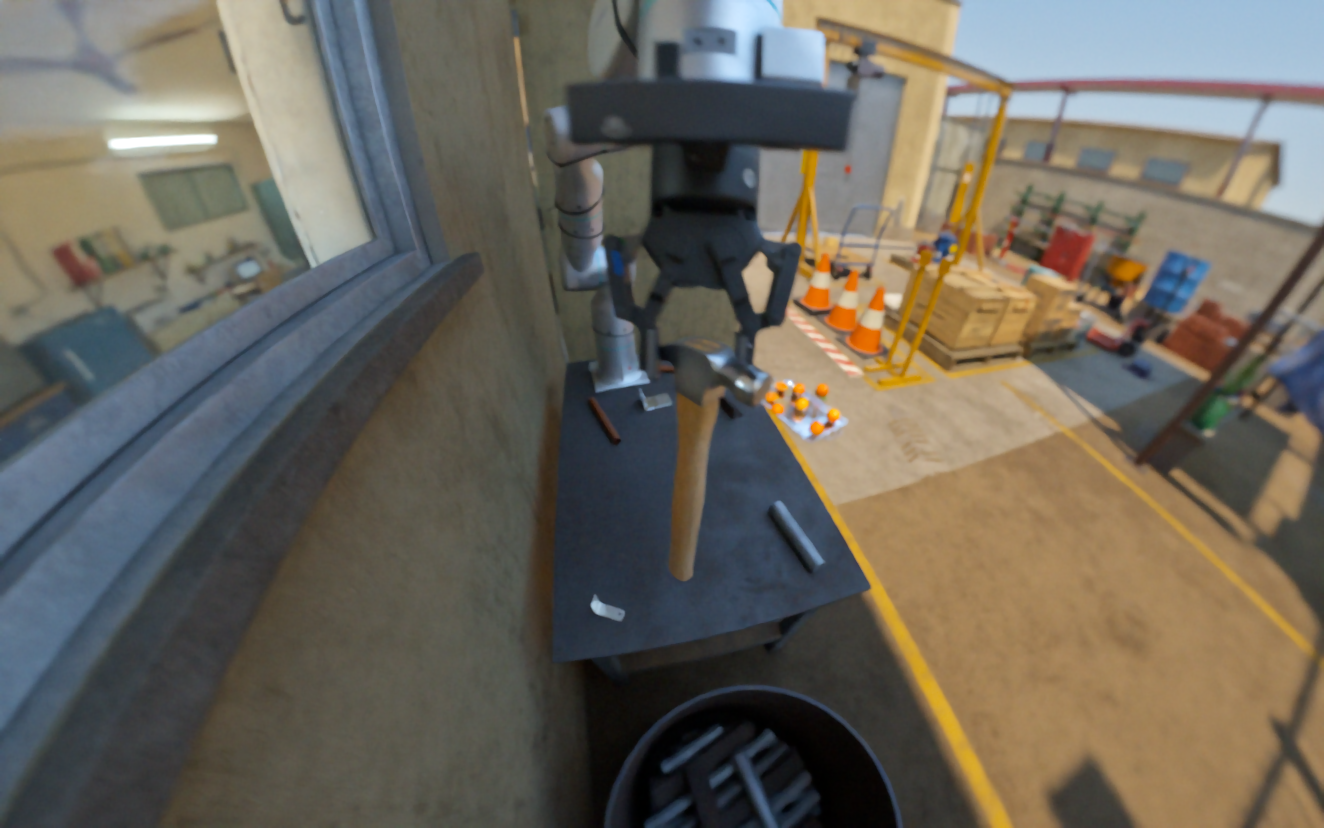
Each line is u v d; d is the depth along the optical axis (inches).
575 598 22.57
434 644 11.78
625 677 33.77
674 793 19.01
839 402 78.30
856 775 16.56
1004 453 62.10
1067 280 169.97
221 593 3.88
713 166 6.99
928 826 20.47
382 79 12.28
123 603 2.83
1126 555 38.97
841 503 55.96
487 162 26.08
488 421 23.29
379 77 12.02
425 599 12.11
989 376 86.65
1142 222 153.38
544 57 36.55
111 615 2.62
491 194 27.23
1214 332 85.09
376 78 11.81
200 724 2.73
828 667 35.59
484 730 13.11
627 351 41.69
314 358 9.48
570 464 33.04
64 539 2.39
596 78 39.37
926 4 140.37
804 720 21.69
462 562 16.03
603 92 4.70
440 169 17.42
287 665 5.47
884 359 94.04
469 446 19.58
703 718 31.94
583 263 33.06
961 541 47.30
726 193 7.36
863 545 49.05
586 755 28.11
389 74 12.38
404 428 13.14
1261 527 34.14
